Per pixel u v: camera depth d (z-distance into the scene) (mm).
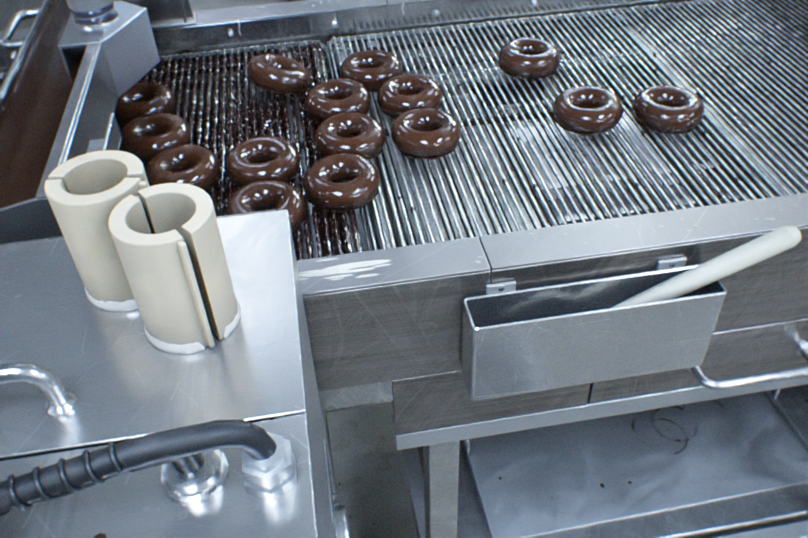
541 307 778
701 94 1075
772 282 824
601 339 761
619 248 757
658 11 1331
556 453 1410
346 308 744
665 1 1321
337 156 927
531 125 1373
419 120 1000
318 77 1153
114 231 456
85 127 742
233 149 950
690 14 1285
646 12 1329
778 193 892
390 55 1131
